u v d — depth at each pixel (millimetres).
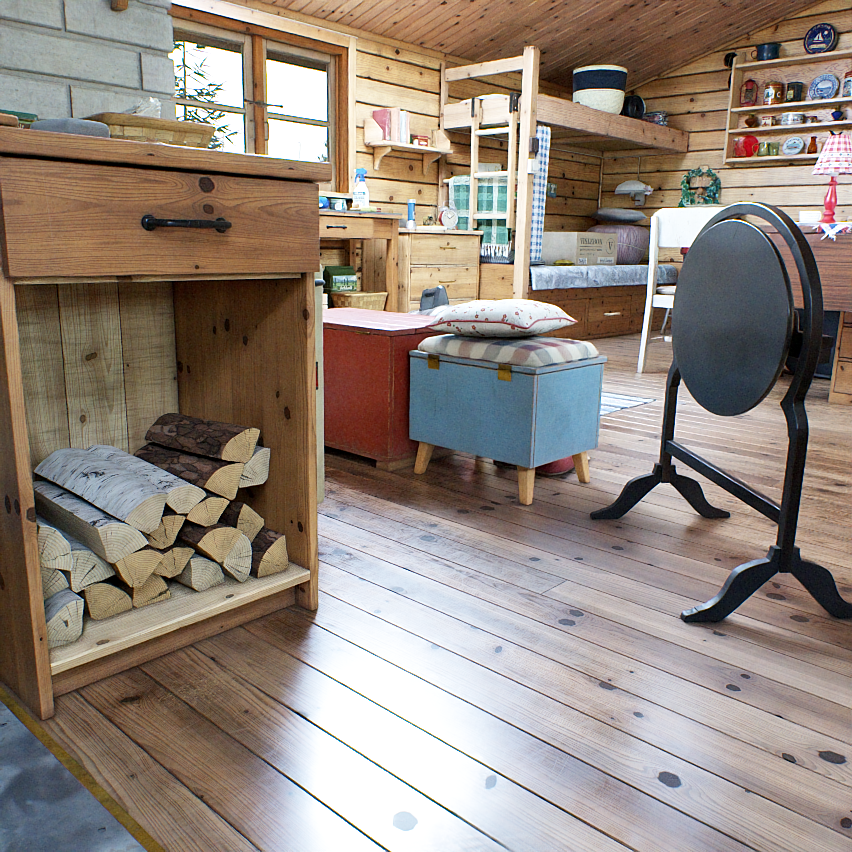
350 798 943
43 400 1416
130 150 1006
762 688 1196
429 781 975
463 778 982
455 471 2303
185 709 1114
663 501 2068
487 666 1243
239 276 1205
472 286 5104
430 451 2256
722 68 5917
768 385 1394
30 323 1378
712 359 1605
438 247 4809
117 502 1171
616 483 2219
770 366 1388
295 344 1329
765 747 1055
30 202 941
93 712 1103
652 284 4084
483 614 1418
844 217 5517
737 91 5801
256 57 4168
